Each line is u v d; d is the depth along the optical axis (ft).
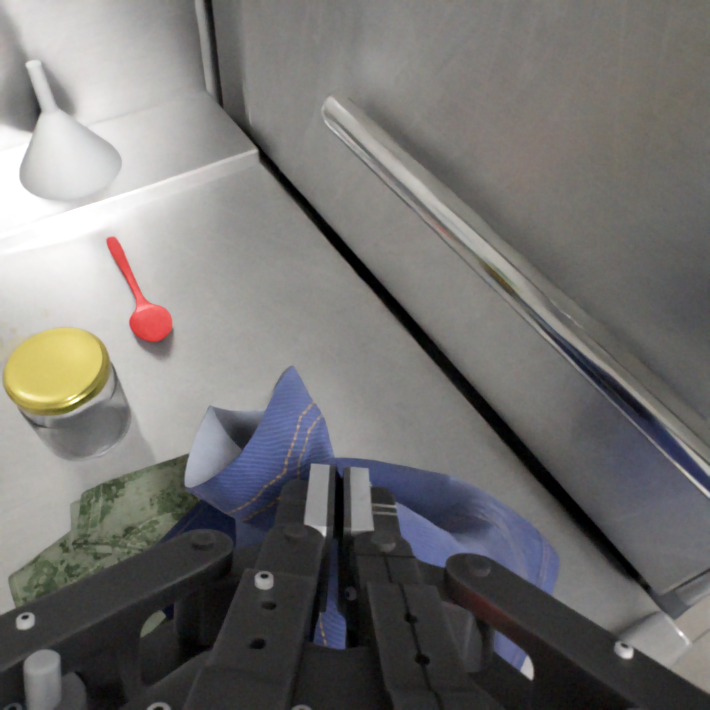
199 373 1.663
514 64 1.064
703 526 1.122
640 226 0.978
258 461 0.611
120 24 2.040
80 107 2.172
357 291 1.843
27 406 1.275
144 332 1.711
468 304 1.484
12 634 0.312
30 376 1.313
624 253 1.026
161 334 1.701
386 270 1.775
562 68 0.983
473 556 0.403
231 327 1.757
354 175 1.709
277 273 1.883
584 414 1.281
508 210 1.227
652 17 0.828
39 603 0.337
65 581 1.297
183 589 0.371
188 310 1.793
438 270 1.538
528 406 1.442
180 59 2.231
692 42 0.797
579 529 1.467
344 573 0.453
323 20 1.526
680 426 0.970
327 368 1.676
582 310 1.105
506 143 1.157
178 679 0.295
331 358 1.696
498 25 1.059
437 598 0.338
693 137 0.846
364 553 0.407
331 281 1.866
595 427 1.268
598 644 0.334
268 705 0.248
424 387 1.642
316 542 0.416
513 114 1.113
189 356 1.696
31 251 1.930
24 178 2.003
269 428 0.627
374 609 0.325
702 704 0.296
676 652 1.211
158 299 1.817
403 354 1.706
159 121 2.244
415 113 1.359
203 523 1.302
